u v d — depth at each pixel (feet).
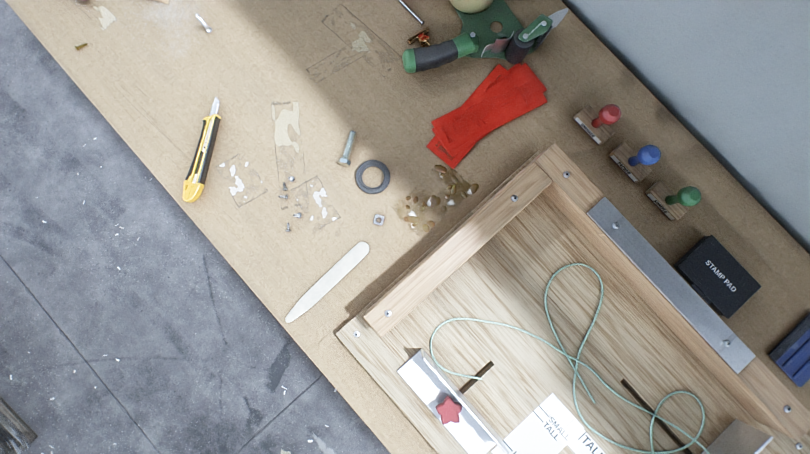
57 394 4.835
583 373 1.946
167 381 4.852
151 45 2.149
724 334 1.755
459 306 1.973
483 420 1.857
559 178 1.825
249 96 2.125
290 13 2.167
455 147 2.090
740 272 1.997
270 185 2.083
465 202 2.078
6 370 4.858
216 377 4.858
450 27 2.163
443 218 2.071
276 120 2.114
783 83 1.647
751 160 2.024
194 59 2.142
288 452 4.783
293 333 2.017
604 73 2.142
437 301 1.975
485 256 1.995
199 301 4.938
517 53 2.020
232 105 2.121
